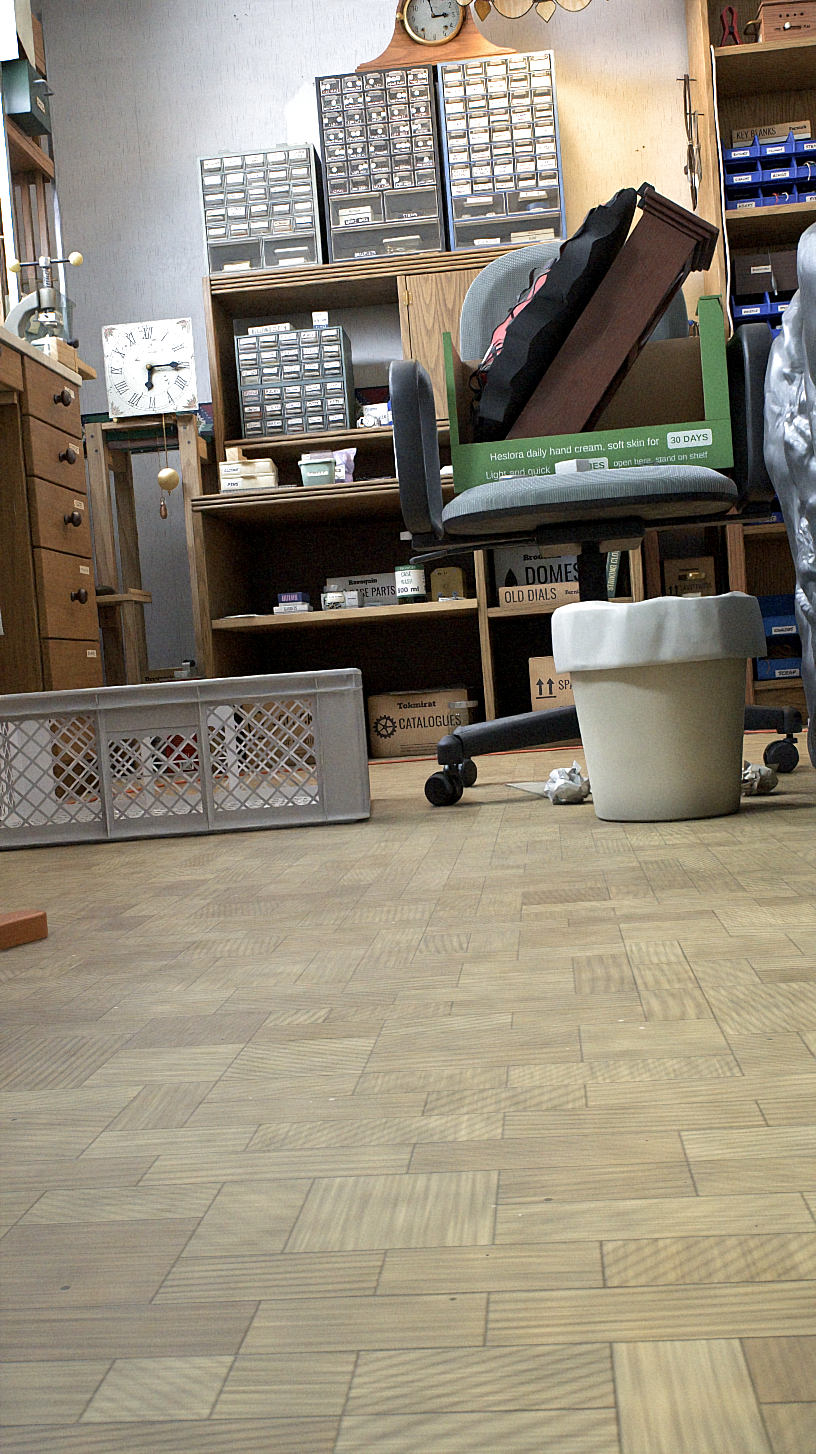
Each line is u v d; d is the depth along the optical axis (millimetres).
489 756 3375
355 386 4069
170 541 4135
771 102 3896
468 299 2594
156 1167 619
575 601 3435
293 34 4043
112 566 3698
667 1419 383
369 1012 876
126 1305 481
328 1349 438
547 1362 419
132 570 3920
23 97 3453
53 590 2874
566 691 3478
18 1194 598
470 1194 558
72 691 2021
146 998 967
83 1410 412
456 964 1000
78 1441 395
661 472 2121
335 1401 406
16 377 2758
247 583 3978
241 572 3908
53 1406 415
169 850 1873
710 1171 563
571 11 3669
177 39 4072
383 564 4055
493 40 3995
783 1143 589
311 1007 902
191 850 1853
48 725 2402
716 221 3636
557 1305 456
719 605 1723
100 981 1037
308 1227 537
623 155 3977
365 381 4066
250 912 1303
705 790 1760
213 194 3824
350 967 1018
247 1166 611
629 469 2132
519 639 4031
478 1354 427
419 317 3748
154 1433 396
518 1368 417
